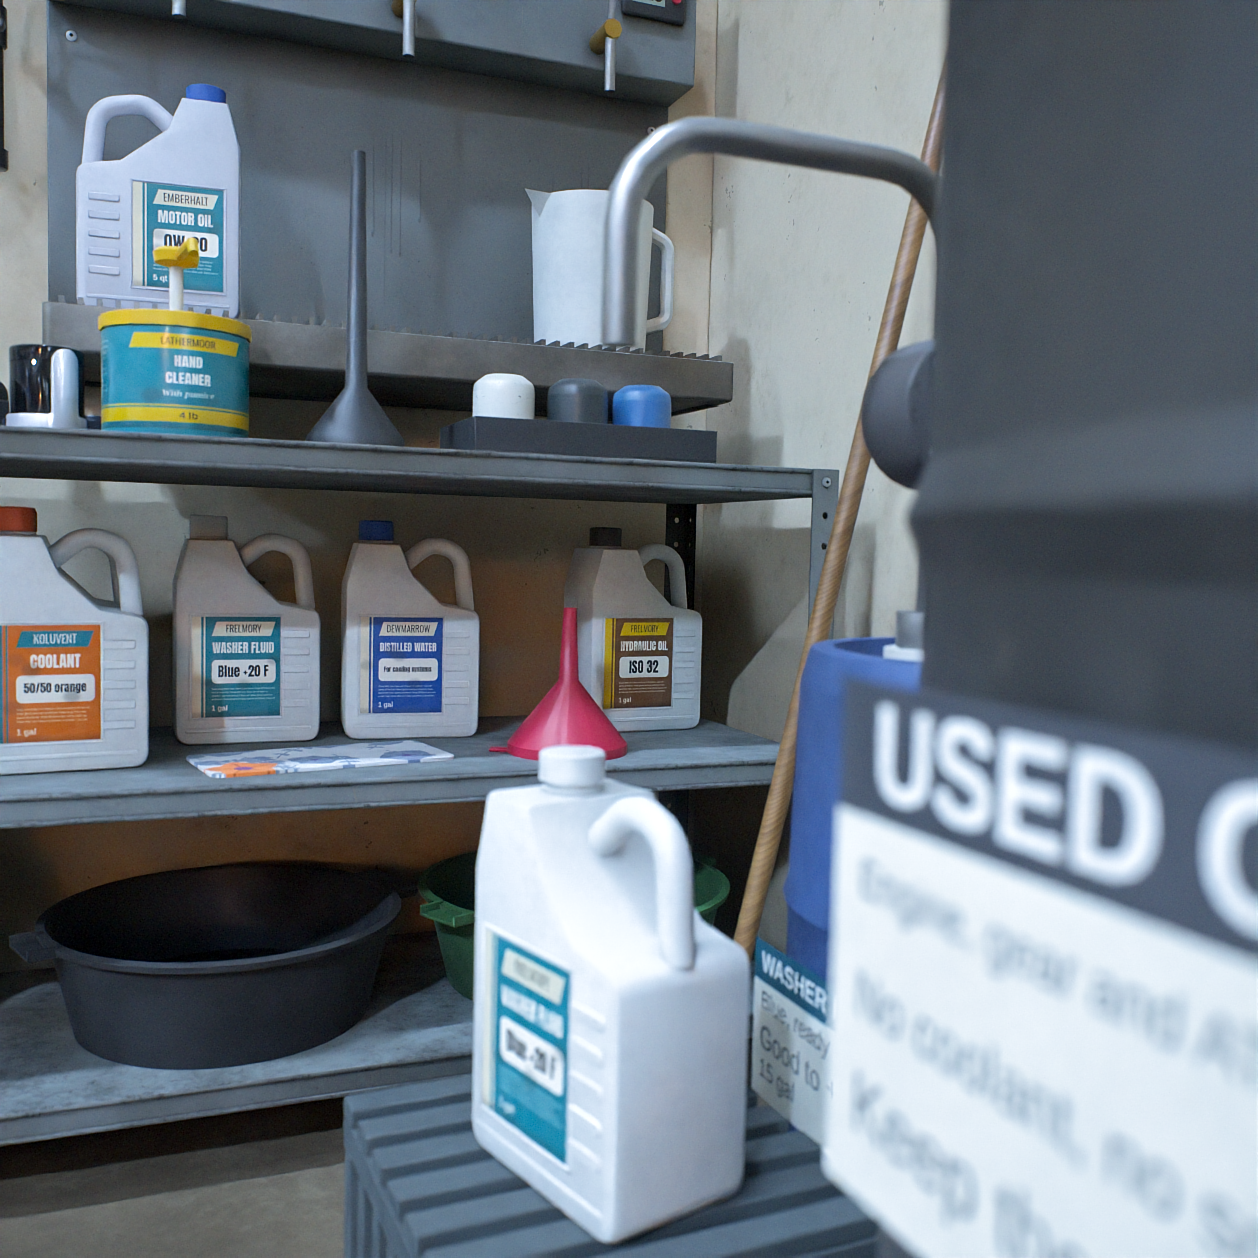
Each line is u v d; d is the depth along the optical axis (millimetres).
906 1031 373
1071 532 313
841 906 407
